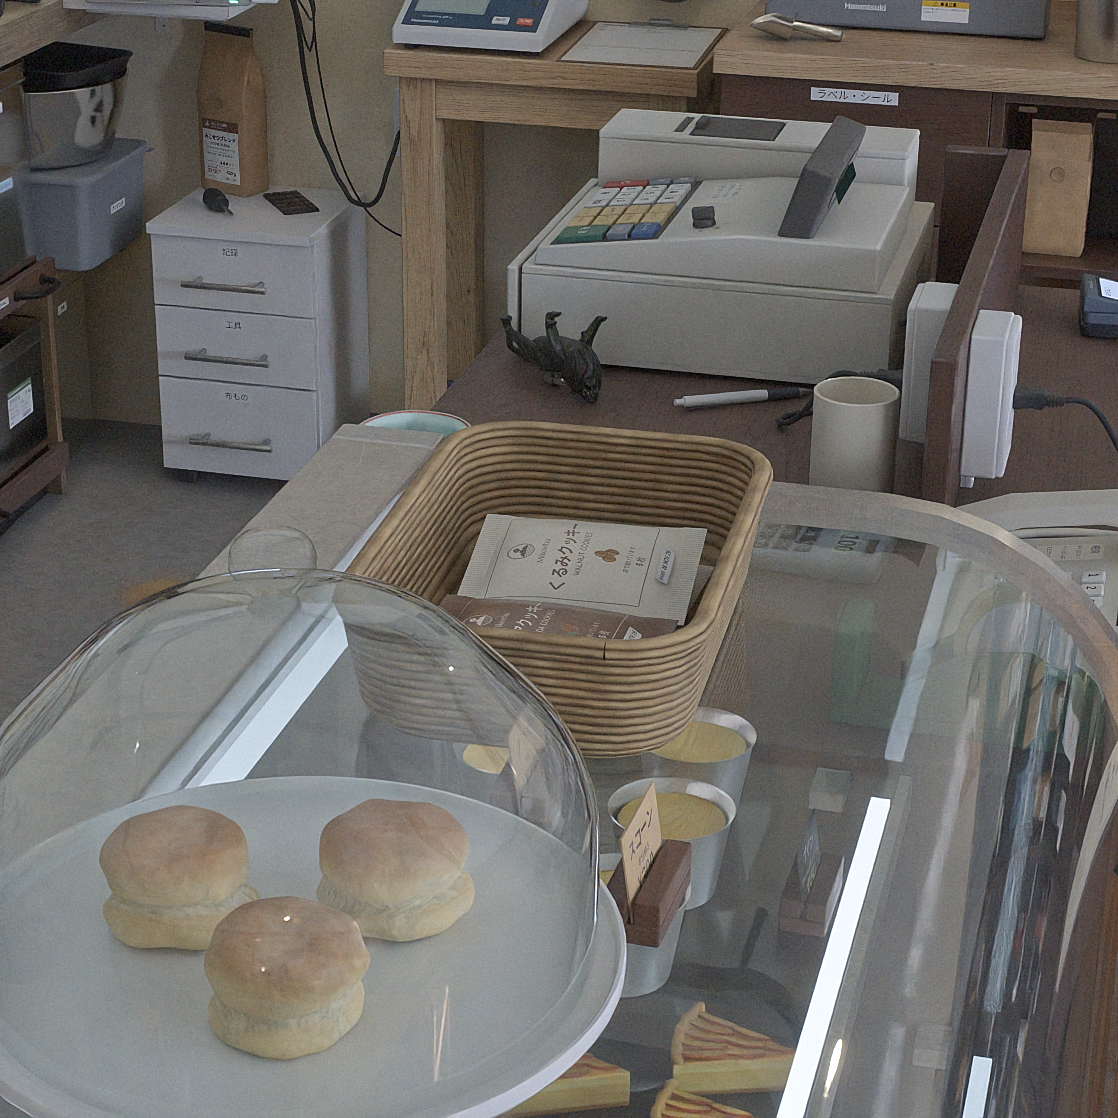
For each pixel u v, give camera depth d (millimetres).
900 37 3735
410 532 1383
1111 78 3522
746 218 2326
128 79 4476
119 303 4657
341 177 4446
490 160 4363
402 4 4292
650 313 2317
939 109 3615
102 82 4411
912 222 2476
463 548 1472
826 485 2031
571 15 4088
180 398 4374
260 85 4354
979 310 2069
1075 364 2381
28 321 4250
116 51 4313
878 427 2005
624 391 2298
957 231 2559
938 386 1943
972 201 2543
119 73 4368
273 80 4407
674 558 1411
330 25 4340
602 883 1002
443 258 4167
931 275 3715
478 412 2243
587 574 1388
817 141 2463
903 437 2127
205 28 4353
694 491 1484
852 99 3641
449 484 1458
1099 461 2149
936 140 3634
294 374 4299
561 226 2383
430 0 4018
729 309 2296
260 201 4377
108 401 4745
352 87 4374
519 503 1508
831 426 2009
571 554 1402
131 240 4433
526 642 1225
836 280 2265
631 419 2231
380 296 4517
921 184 3665
